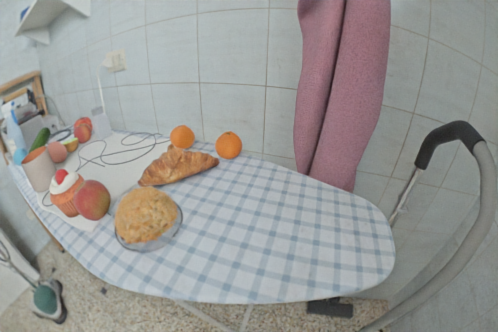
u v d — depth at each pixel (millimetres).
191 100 579
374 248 231
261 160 416
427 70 337
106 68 602
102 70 612
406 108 405
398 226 587
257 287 194
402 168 486
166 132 673
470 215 442
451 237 525
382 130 457
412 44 322
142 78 584
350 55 289
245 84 508
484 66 246
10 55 468
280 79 475
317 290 189
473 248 172
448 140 295
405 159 470
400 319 654
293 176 371
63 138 515
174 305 861
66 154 386
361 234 253
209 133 622
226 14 419
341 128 358
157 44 506
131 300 834
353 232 257
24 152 358
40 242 912
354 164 385
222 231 260
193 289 188
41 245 918
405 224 574
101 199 235
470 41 238
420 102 383
